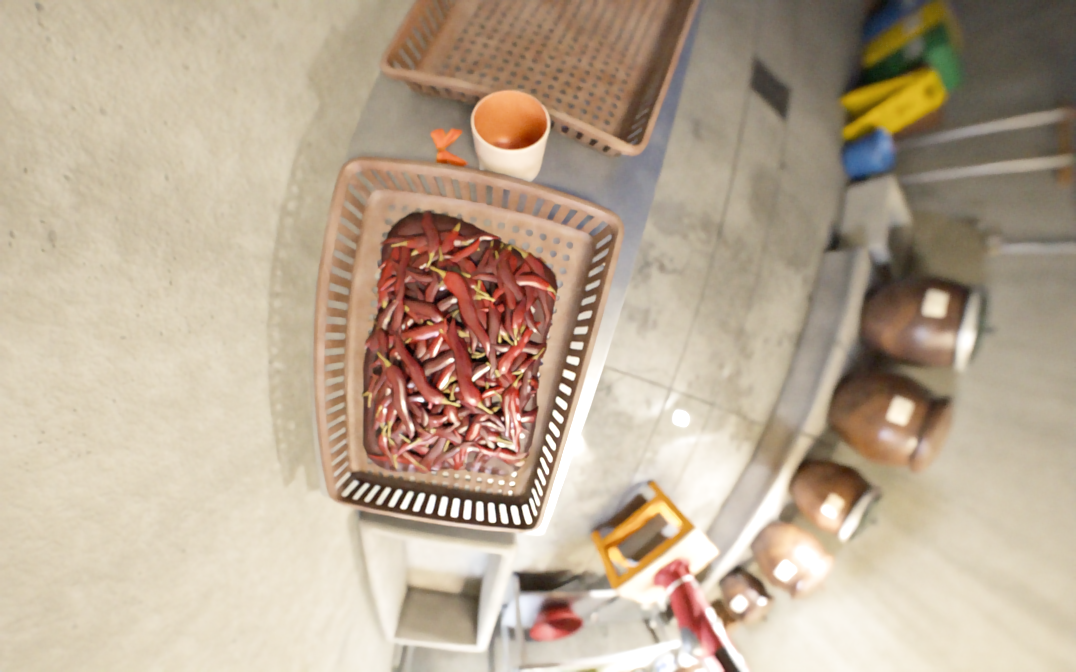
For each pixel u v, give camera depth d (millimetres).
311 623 324
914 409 554
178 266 81
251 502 211
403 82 152
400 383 274
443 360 285
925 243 570
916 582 558
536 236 267
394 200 218
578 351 297
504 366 302
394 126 178
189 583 111
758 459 1311
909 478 732
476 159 218
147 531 79
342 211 181
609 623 1602
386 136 182
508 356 299
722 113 600
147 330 72
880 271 799
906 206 610
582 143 221
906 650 467
